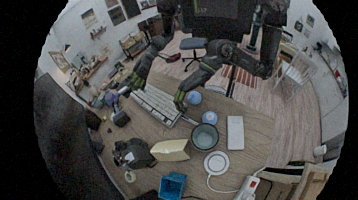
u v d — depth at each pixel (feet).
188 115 1.320
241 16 0.647
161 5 0.813
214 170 0.875
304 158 1.629
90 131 1.340
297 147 2.134
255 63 0.956
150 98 1.466
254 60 0.927
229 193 0.698
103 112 1.602
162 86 1.690
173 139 1.165
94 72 2.182
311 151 1.550
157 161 1.024
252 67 0.977
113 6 3.262
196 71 0.864
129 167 0.670
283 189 0.431
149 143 1.165
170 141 1.068
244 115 1.196
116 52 6.517
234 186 0.738
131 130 1.298
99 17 2.935
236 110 1.255
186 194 0.764
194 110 1.349
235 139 1.007
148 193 0.647
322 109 1.920
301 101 3.188
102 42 4.702
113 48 6.019
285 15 0.330
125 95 1.726
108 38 5.016
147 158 0.877
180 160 0.968
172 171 0.944
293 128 2.673
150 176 0.914
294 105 3.220
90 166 0.328
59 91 0.367
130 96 1.617
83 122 0.675
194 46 4.044
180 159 0.947
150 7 6.392
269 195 0.582
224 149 1.013
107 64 2.608
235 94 4.165
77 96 1.795
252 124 1.108
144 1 5.299
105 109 1.639
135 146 0.867
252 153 0.912
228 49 0.691
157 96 1.466
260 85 4.239
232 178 0.802
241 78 4.617
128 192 0.748
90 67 2.231
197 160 0.991
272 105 3.541
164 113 1.275
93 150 0.515
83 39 2.845
